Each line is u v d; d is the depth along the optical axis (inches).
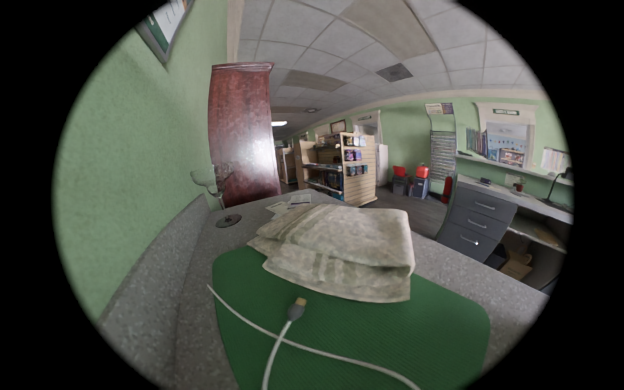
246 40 15.08
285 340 2.06
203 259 6.14
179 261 4.43
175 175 7.34
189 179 10.40
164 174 5.58
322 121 199.98
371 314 2.89
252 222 11.34
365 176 78.90
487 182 14.35
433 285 3.04
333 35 18.03
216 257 6.55
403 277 3.48
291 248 6.59
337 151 88.25
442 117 54.91
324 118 186.70
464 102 29.76
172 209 6.26
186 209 7.76
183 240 5.90
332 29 14.22
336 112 153.45
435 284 3.03
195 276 4.55
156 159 4.43
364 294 3.71
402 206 80.45
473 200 15.83
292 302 3.90
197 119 11.89
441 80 27.67
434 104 47.82
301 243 6.45
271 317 3.10
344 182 71.70
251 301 3.76
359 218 8.08
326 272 4.85
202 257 6.31
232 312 2.98
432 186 88.94
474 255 14.36
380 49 22.60
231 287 4.34
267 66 16.46
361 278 4.24
